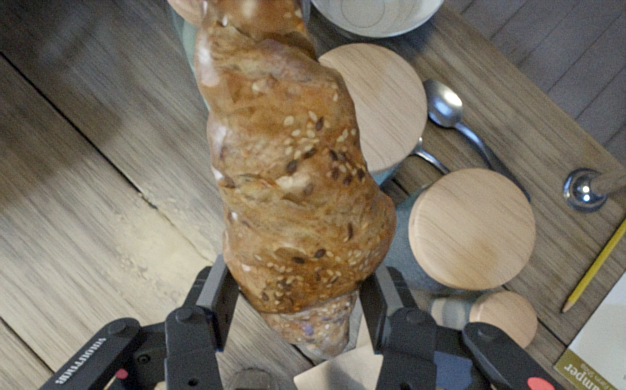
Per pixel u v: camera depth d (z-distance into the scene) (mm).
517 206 237
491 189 237
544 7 1195
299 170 88
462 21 388
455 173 239
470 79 384
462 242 234
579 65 1184
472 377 91
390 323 102
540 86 1176
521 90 385
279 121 83
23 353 355
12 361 354
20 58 375
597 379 364
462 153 378
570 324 369
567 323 369
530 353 366
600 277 373
